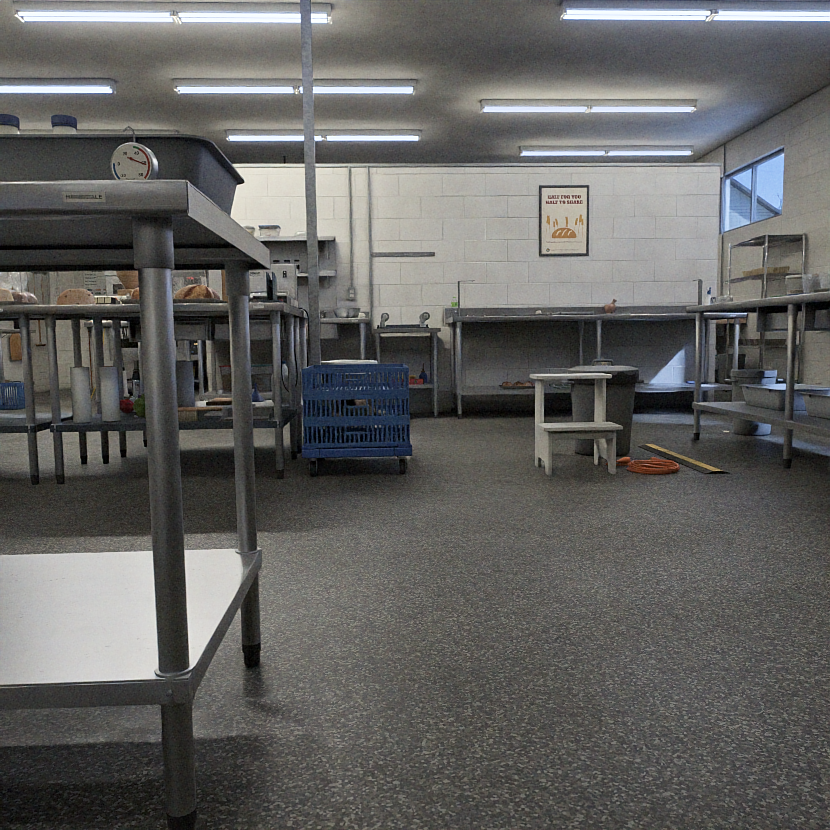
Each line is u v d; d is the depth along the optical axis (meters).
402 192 7.104
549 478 3.786
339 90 7.699
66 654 1.097
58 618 1.242
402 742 1.319
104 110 8.510
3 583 1.430
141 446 5.187
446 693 1.500
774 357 9.194
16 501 3.412
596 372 4.373
